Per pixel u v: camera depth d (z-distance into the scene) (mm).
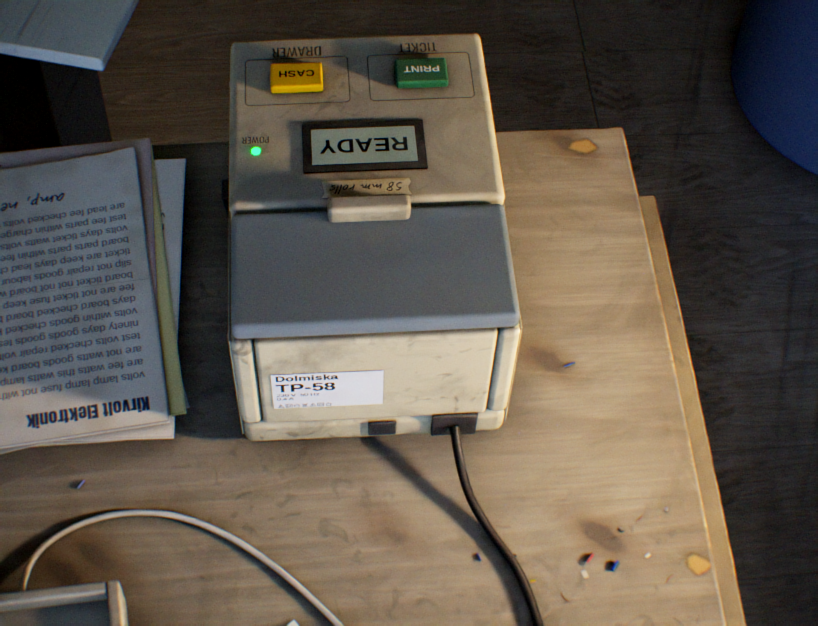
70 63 948
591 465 796
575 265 881
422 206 751
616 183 922
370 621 737
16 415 785
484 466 795
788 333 1987
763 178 2161
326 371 733
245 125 777
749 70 2189
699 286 2034
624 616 740
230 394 821
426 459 797
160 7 2368
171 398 798
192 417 811
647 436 808
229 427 808
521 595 747
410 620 738
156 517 772
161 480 786
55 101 1224
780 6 2034
